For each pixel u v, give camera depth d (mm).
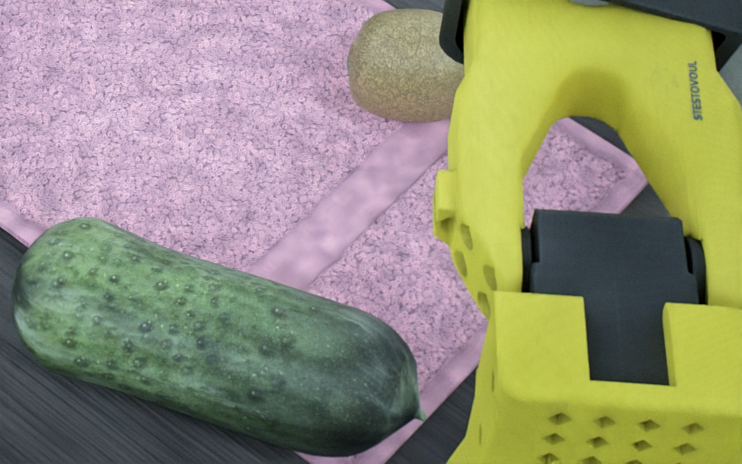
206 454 721
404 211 780
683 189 441
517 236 427
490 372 411
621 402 396
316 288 758
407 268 763
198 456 720
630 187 785
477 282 436
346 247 770
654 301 415
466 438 446
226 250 770
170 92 818
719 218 428
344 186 788
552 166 792
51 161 797
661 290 417
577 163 793
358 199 784
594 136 801
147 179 791
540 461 414
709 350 402
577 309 408
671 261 421
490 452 416
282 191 787
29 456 721
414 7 849
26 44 835
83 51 833
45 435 726
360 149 799
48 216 781
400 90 776
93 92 819
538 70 454
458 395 734
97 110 813
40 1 850
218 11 845
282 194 786
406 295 756
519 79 453
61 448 723
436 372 735
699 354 402
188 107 813
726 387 397
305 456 716
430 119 788
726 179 435
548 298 410
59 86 821
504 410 402
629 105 458
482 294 438
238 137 804
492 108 448
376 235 773
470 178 437
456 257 445
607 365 406
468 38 475
